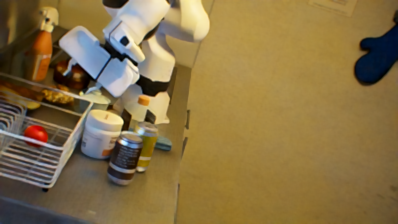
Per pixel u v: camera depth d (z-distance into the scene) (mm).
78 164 1743
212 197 3344
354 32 3106
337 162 3281
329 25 3099
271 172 3302
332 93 3187
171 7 2126
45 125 1926
